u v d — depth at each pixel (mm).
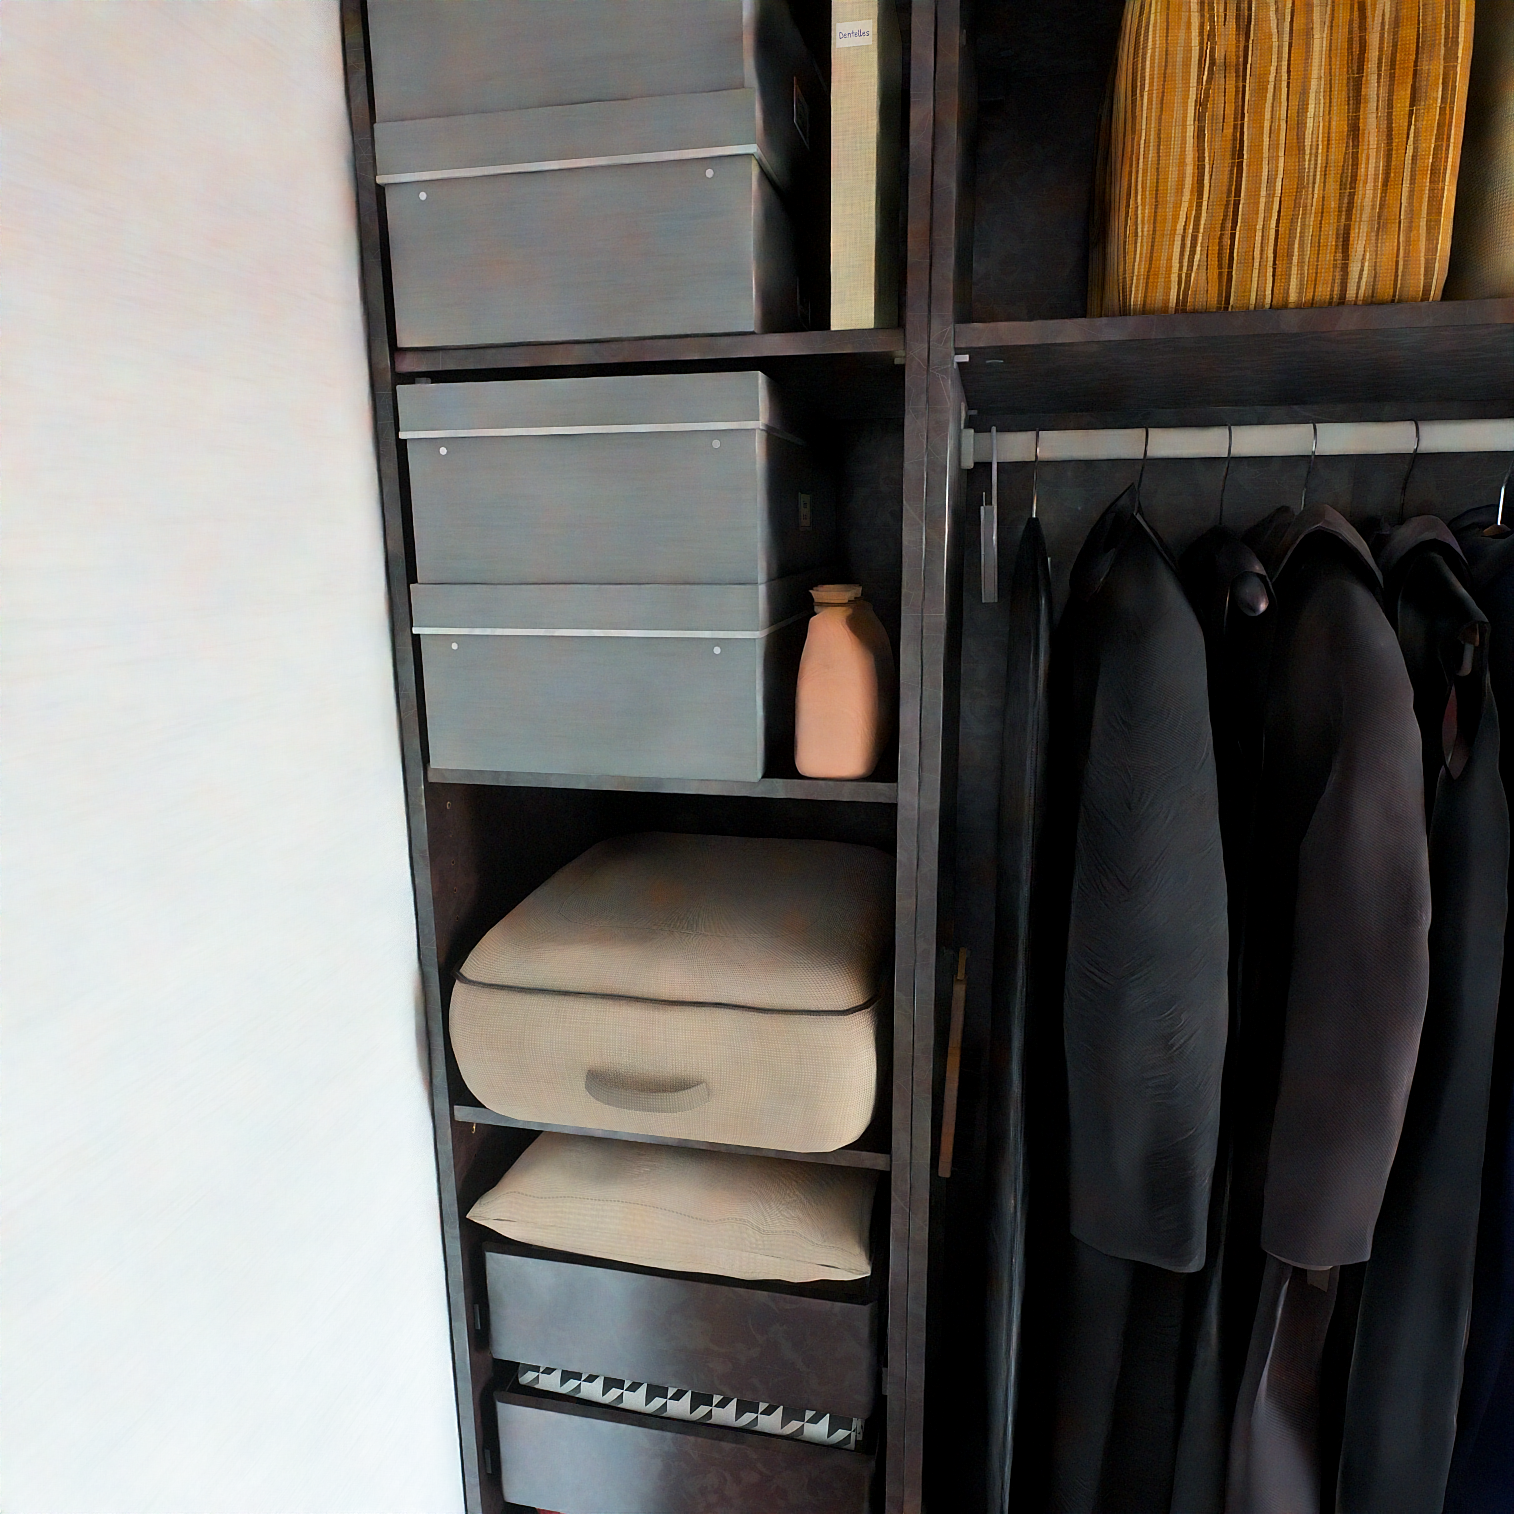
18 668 618
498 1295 1147
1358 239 785
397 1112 1041
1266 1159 1050
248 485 802
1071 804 1166
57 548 641
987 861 1508
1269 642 996
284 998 865
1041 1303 1271
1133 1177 929
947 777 1086
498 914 1193
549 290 890
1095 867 882
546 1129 1084
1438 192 769
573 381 901
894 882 1265
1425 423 1021
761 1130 1000
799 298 1052
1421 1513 920
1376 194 777
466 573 962
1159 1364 1050
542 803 1302
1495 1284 934
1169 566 981
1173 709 870
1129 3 830
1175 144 798
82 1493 683
